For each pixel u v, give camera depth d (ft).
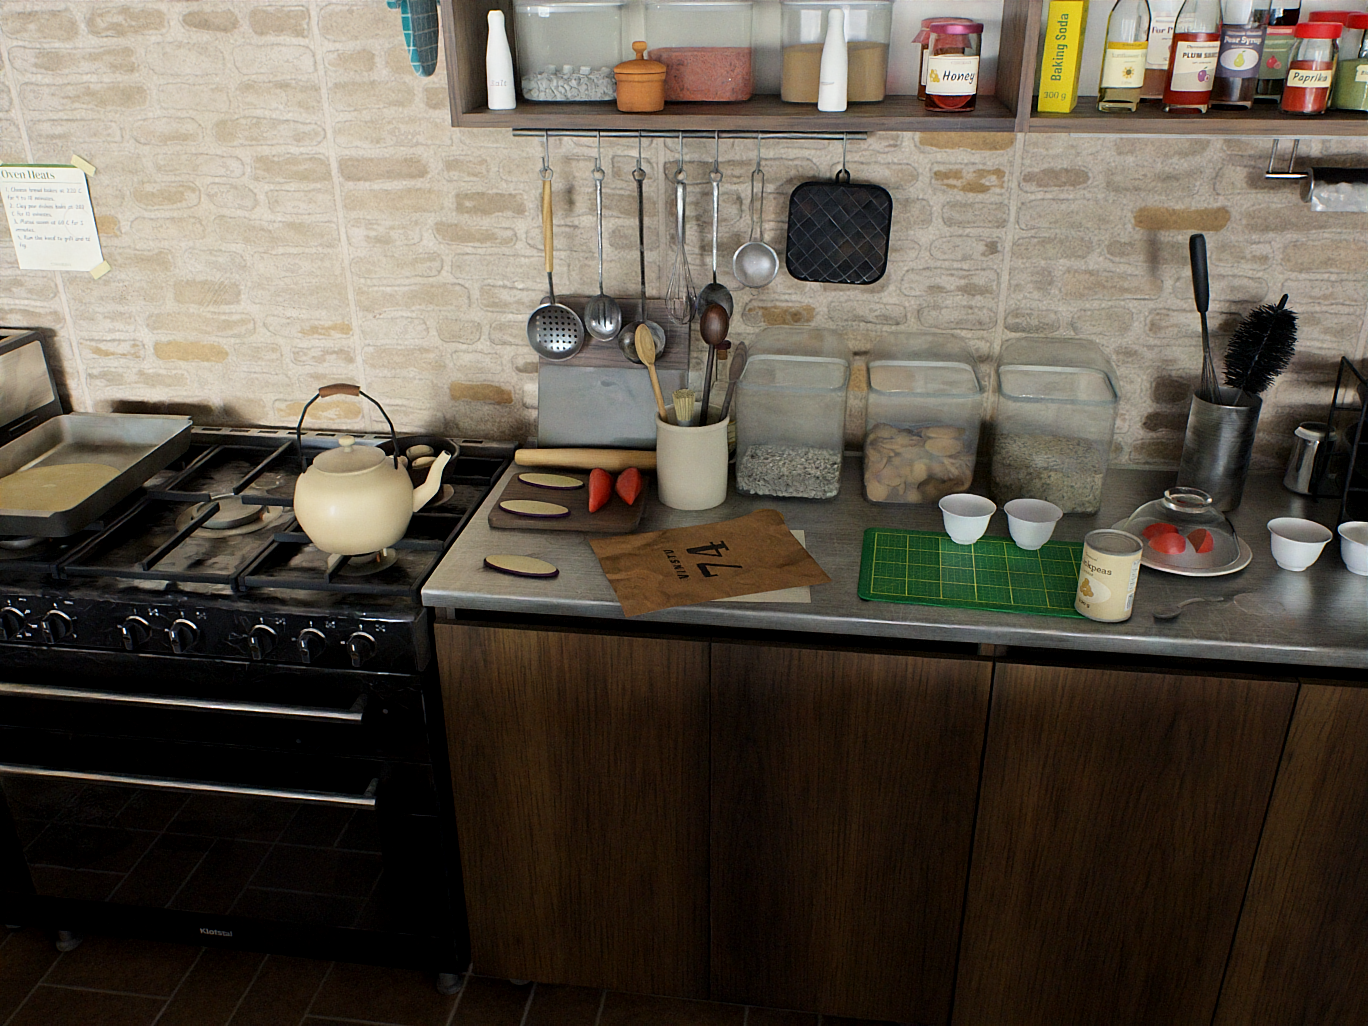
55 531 6.140
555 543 6.078
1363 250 6.239
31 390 7.431
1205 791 5.558
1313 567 5.761
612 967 6.629
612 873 6.326
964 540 5.968
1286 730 5.383
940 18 5.721
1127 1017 6.230
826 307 6.800
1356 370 5.891
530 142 6.632
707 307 6.376
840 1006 6.501
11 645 6.128
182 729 6.204
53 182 7.141
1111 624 5.283
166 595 5.878
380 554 6.269
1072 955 6.103
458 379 7.338
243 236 7.124
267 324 7.352
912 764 5.737
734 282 6.798
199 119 6.869
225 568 6.139
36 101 6.946
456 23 5.442
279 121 6.798
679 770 5.961
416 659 5.803
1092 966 6.115
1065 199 6.352
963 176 6.367
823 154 6.441
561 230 6.821
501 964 6.748
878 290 6.703
